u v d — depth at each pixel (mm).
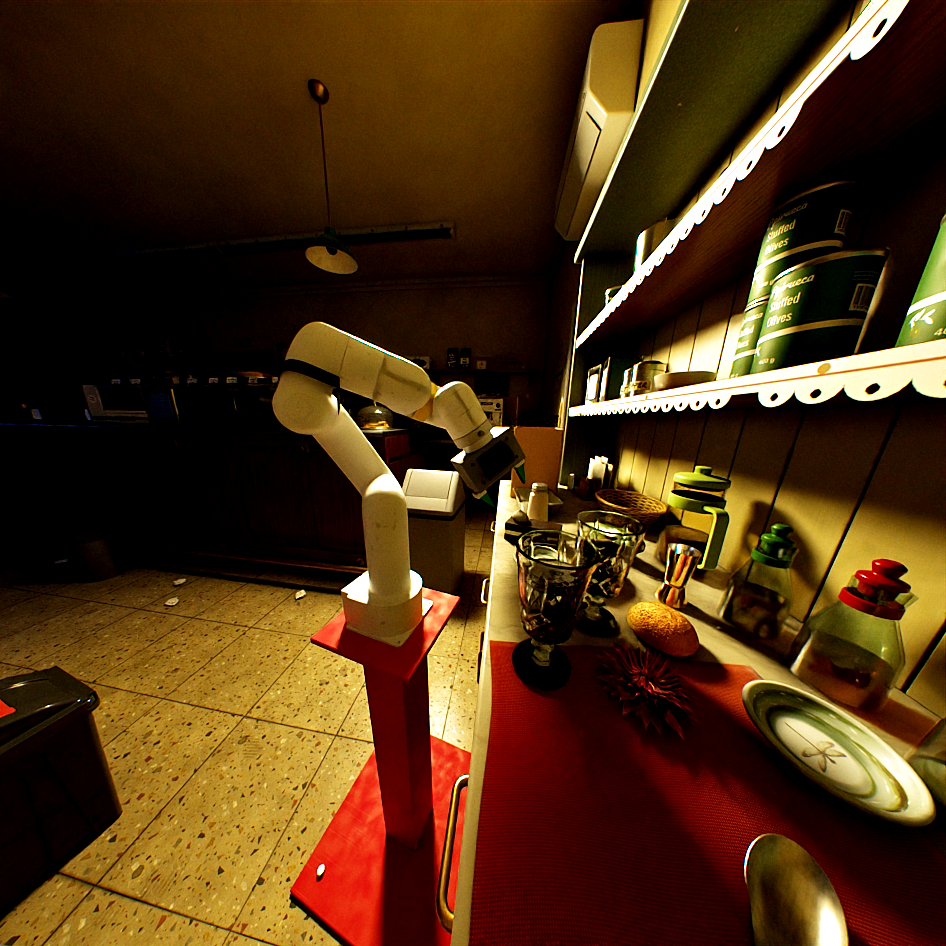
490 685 260
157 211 2175
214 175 1843
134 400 1998
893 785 175
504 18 1077
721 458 501
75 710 603
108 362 4075
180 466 1853
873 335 289
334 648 451
